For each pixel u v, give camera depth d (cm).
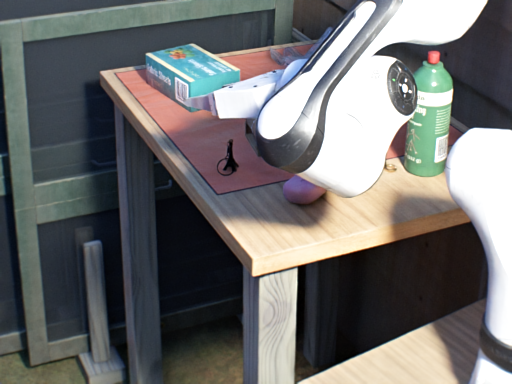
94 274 224.3
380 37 119.9
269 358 146.6
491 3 178.2
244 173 158.8
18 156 208.8
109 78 193.5
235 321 257.1
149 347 215.9
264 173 159.0
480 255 193.8
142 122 175.4
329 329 238.2
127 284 211.2
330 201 151.4
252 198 151.5
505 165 116.0
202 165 160.8
